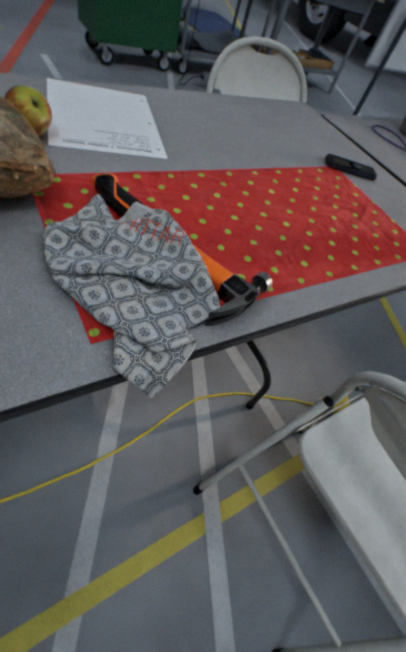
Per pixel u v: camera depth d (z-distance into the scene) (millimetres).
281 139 854
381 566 597
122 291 404
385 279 606
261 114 919
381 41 1971
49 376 344
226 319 443
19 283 400
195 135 743
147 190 573
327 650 723
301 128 936
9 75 685
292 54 1249
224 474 913
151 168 620
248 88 1282
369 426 770
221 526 971
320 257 592
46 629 758
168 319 404
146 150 651
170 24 2637
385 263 636
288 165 777
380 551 613
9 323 366
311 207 687
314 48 3619
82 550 857
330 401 688
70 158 573
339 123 1045
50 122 568
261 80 1287
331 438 725
